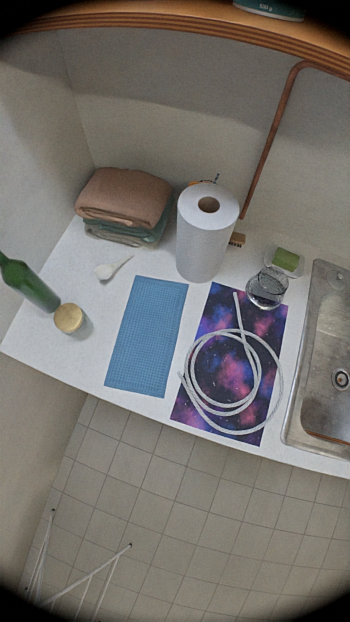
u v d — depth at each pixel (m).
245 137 0.504
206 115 0.486
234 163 0.577
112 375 0.579
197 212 0.465
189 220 0.458
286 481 1.272
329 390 0.815
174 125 0.532
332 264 0.703
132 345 0.603
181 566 1.102
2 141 0.397
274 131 0.443
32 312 0.628
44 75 0.405
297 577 1.067
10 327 0.612
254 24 0.172
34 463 0.961
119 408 1.388
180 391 0.572
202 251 0.522
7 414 0.700
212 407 0.562
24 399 0.777
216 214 0.465
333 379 0.827
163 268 0.682
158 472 1.280
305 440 0.541
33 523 1.079
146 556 1.117
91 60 0.422
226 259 0.698
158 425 1.365
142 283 0.660
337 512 1.201
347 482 1.262
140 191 0.590
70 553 1.096
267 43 0.179
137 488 1.246
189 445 1.334
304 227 0.680
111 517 1.185
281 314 0.644
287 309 0.649
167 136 0.566
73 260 0.683
